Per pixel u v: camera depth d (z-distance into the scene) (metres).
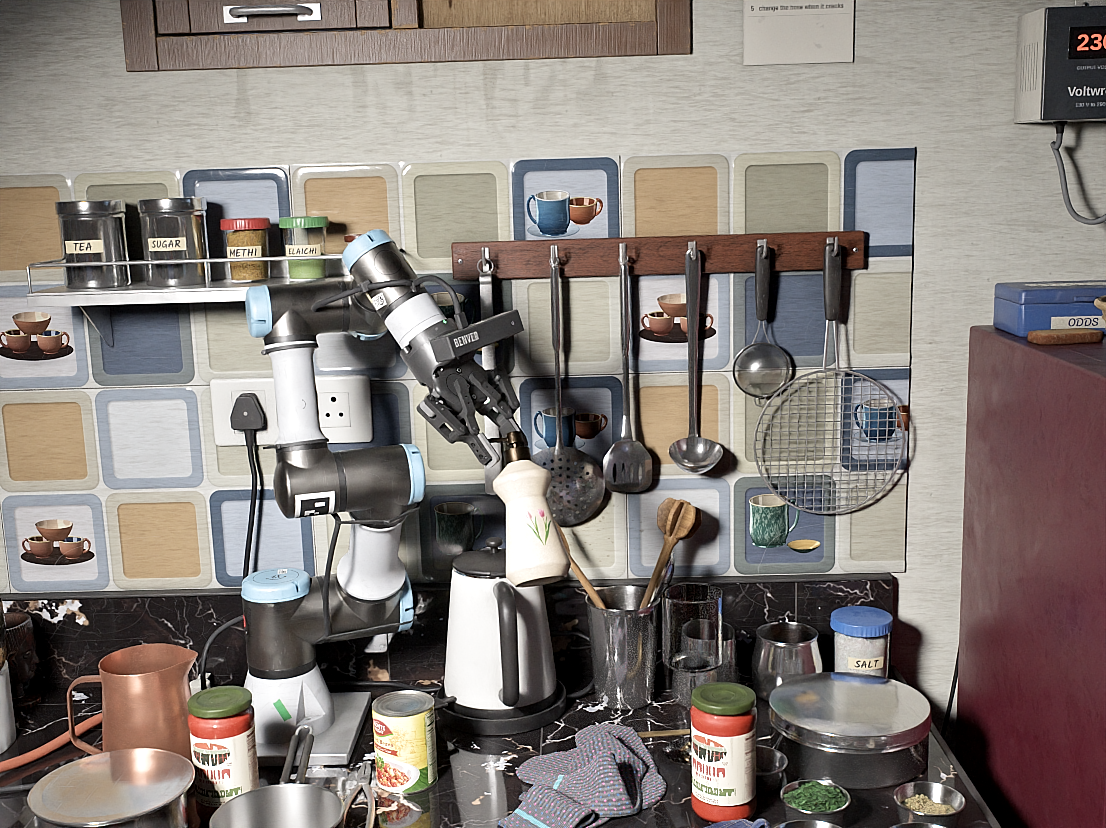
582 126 1.743
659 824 1.446
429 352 1.440
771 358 1.751
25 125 1.754
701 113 1.737
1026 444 1.531
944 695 1.895
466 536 1.853
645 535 1.849
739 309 1.782
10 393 1.819
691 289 1.748
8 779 1.604
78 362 1.810
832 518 1.838
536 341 1.796
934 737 1.645
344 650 1.872
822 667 1.772
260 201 1.764
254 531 1.856
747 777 1.426
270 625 1.635
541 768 1.580
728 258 1.752
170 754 1.439
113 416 1.825
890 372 1.795
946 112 1.732
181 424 1.826
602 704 1.766
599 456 1.827
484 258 1.714
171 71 1.737
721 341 1.791
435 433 1.824
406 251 1.773
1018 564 1.570
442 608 1.858
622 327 1.748
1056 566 1.445
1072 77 1.620
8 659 1.789
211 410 1.821
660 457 1.826
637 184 1.751
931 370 1.801
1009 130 1.736
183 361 1.808
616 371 1.802
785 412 1.810
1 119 1.753
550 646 1.742
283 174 1.755
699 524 1.769
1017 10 1.705
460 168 1.750
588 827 1.436
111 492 1.847
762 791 1.500
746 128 1.740
